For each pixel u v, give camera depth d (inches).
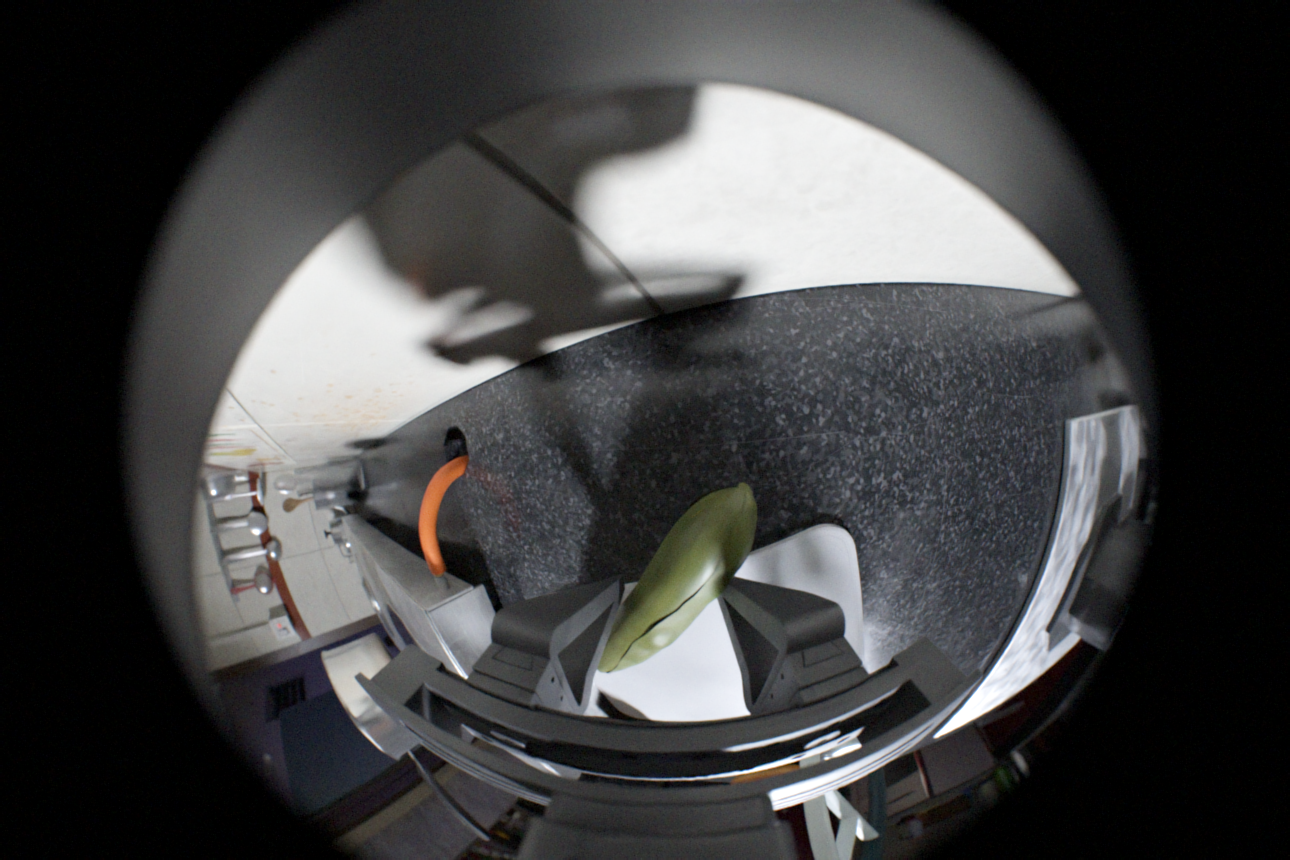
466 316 3.42
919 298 3.05
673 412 5.25
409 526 10.74
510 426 6.83
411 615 5.29
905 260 2.38
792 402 4.43
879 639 3.30
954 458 2.88
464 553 8.32
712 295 4.41
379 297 1.99
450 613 5.24
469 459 7.65
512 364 6.30
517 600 7.32
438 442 8.48
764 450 4.65
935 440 3.15
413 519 10.31
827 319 4.06
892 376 3.58
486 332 4.19
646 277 3.59
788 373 4.43
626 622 4.14
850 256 2.76
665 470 5.35
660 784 35.59
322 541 15.07
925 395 3.24
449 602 5.39
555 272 3.04
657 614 3.75
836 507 4.12
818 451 4.27
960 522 2.67
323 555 14.47
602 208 2.04
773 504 4.60
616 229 2.42
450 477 7.25
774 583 4.40
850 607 3.69
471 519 7.85
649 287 3.91
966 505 2.62
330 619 11.09
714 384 4.95
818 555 4.09
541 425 6.41
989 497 2.21
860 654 3.35
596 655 3.07
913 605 3.03
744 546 3.33
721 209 2.16
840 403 4.07
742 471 4.81
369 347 2.88
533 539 6.74
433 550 5.92
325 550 15.07
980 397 2.44
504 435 6.93
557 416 6.23
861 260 2.79
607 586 3.99
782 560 4.36
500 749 19.69
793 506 4.45
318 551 13.90
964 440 2.74
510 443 6.85
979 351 2.34
